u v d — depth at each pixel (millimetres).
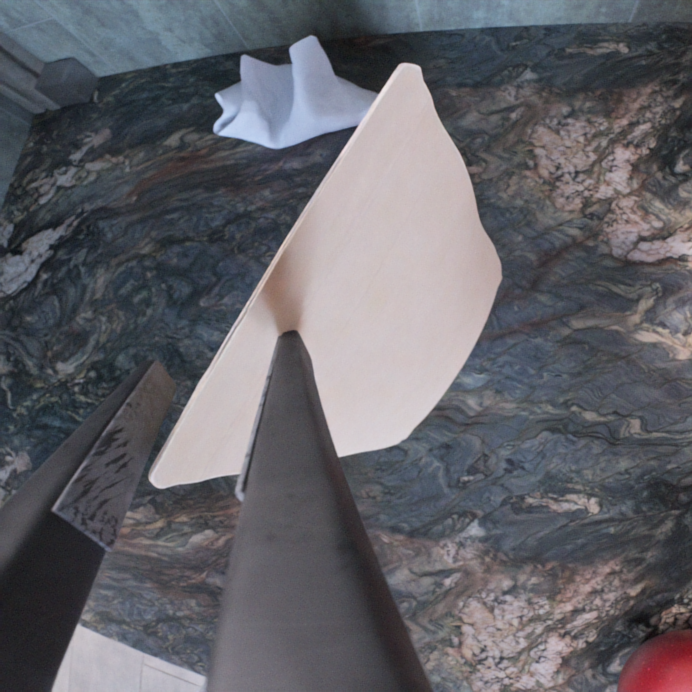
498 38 287
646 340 238
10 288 384
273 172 320
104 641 1298
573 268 255
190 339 319
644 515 225
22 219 394
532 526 241
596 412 241
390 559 260
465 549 249
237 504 292
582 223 257
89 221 366
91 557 67
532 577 236
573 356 249
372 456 272
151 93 371
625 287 245
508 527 245
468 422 260
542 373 252
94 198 369
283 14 301
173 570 298
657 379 234
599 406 241
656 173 247
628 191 251
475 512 251
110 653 1286
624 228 249
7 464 357
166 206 343
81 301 355
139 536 310
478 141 281
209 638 284
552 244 260
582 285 252
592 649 220
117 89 386
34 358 362
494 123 280
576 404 244
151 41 341
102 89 393
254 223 318
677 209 242
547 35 278
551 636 228
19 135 407
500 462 251
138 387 96
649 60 256
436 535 255
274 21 310
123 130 373
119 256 350
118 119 378
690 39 250
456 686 237
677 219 241
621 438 235
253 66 269
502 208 271
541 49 278
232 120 295
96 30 328
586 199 257
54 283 367
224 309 315
